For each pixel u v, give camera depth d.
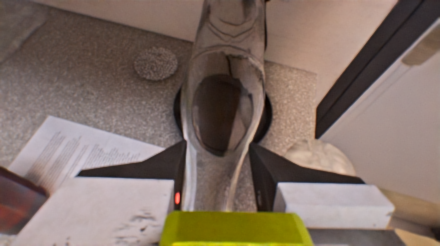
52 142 0.402
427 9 0.376
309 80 0.526
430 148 0.743
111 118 0.436
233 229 0.055
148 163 0.105
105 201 0.077
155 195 0.081
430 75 0.538
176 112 0.430
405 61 0.519
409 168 0.863
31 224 0.068
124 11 0.540
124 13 0.545
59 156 0.390
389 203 0.084
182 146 0.134
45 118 0.424
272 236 0.054
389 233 0.084
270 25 0.476
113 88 0.470
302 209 0.081
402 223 1.261
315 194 0.086
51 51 0.506
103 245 0.063
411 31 0.409
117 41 0.538
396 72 0.553
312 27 0.456
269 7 0.445
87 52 0.513
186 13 0.503
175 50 0.538
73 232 0.066
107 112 0.441
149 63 0.497
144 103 0.458
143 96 0.467
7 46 0.500
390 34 0.422
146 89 0.476
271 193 0.098
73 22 0.558
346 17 0.424
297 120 0.468
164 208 0.076
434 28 0.451
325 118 0.657
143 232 0.067
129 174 0.093
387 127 0.715
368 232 0.084
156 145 0.416
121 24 0.568
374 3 0.394
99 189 0.081
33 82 0.462
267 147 0.432
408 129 0.699
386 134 0.742
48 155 0.390
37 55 0.497
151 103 0.460
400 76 0.560
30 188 0.303
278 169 0.105
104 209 0.074
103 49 0.522
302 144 0.311
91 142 0.408
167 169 0.099
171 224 0.058
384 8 0.396
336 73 0.530
